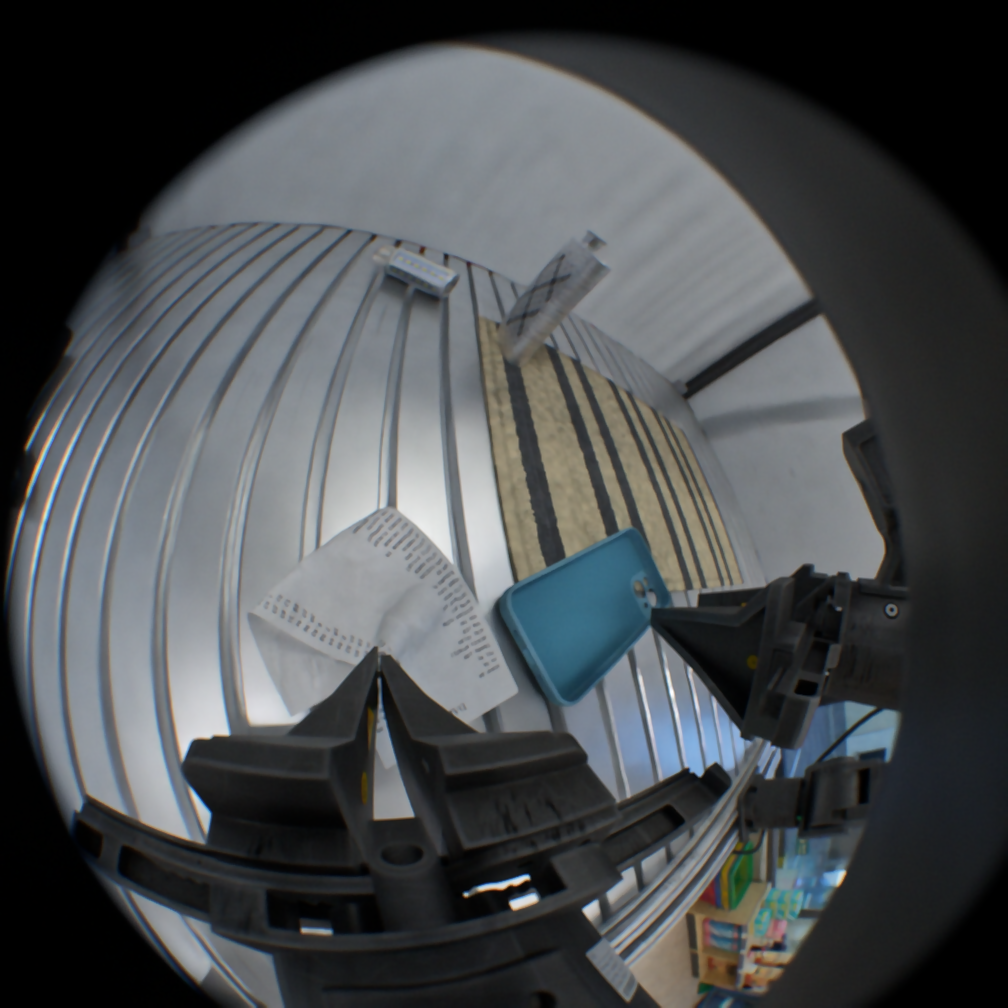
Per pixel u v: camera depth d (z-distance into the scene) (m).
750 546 0.579
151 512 0.059
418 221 0.220
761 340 0.494
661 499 0.338
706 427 0.685
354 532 0.121
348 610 0.114
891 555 0.075
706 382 0.649
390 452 0.169
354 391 0.150
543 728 0.160
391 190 0.151
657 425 0.437
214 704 0.067
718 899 0.938
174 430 0.069
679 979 0.758
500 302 0.312
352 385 0.150
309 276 0.139
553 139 0.118
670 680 0.245
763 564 0.601
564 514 0.223
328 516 0.125
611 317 0.474
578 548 0.220
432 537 0.158
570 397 0.295
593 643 0.195
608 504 0.263
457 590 0.153
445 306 0.247
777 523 0.565
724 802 0.235
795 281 0.323
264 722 0.080
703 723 0.259
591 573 0.214
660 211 0.241
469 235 0.268
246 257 0.088
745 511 0.626
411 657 0.122
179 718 0.053
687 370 0.641
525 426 0.231
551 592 0.187
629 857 0.051
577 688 0.176
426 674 0.130
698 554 0.355
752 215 0.203
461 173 0.158
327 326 0.145
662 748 0.213
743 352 0.538
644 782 0.190
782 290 0.358
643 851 0.050
